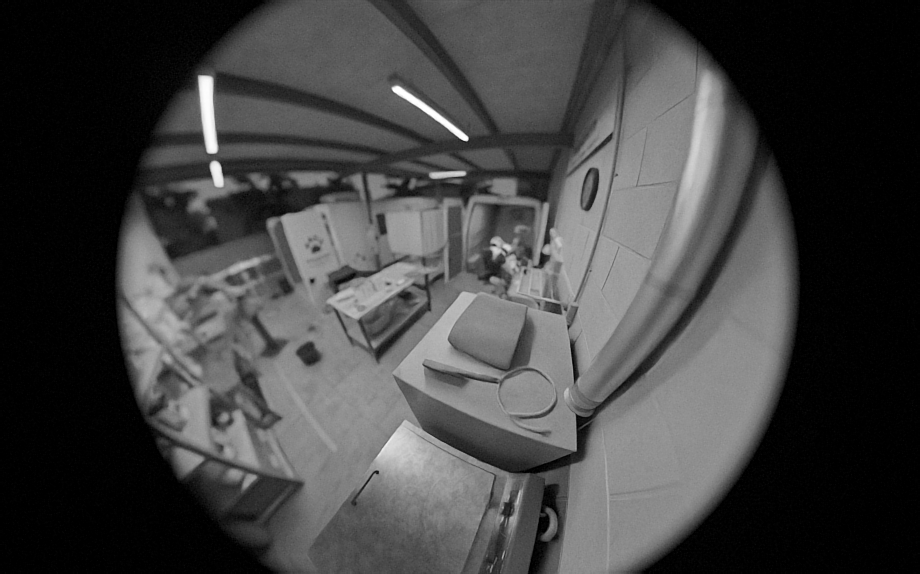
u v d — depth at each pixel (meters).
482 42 0.535
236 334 1.432
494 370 0.582
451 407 0.464
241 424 0.658
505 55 0.617
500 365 0.566
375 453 1.064
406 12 0.320
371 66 0.658
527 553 0.195
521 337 0.688
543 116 1.309
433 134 2.006
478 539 0.295
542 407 0.440
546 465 0.521
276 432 0.987
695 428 0.111
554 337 0.717
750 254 0.086
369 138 1.894
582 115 1.020
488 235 6.393
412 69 0.744
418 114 1.411
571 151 1.465
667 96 0.188
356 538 0.254
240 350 1.105
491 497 0.415
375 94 0.969
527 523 0.266
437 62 0.619
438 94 1.072
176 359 0.406
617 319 0.453
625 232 0.473
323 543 0.211
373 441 1.153
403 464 0.515
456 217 3.575
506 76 0.811
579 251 1.028
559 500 0.320
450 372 0.515
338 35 0.381
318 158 2.252
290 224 2.176
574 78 0.689
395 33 0.449
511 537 0.244
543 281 2.206
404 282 2.196
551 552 0.195
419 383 0.531
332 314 2.799
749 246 0.087
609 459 0.249
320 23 0.287
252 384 1.241
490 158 3.330
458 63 0.716
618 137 0.459
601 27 0.257
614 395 0.345
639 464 0.171
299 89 0.666
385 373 1.840
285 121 0.961
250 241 5.954
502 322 0.711
